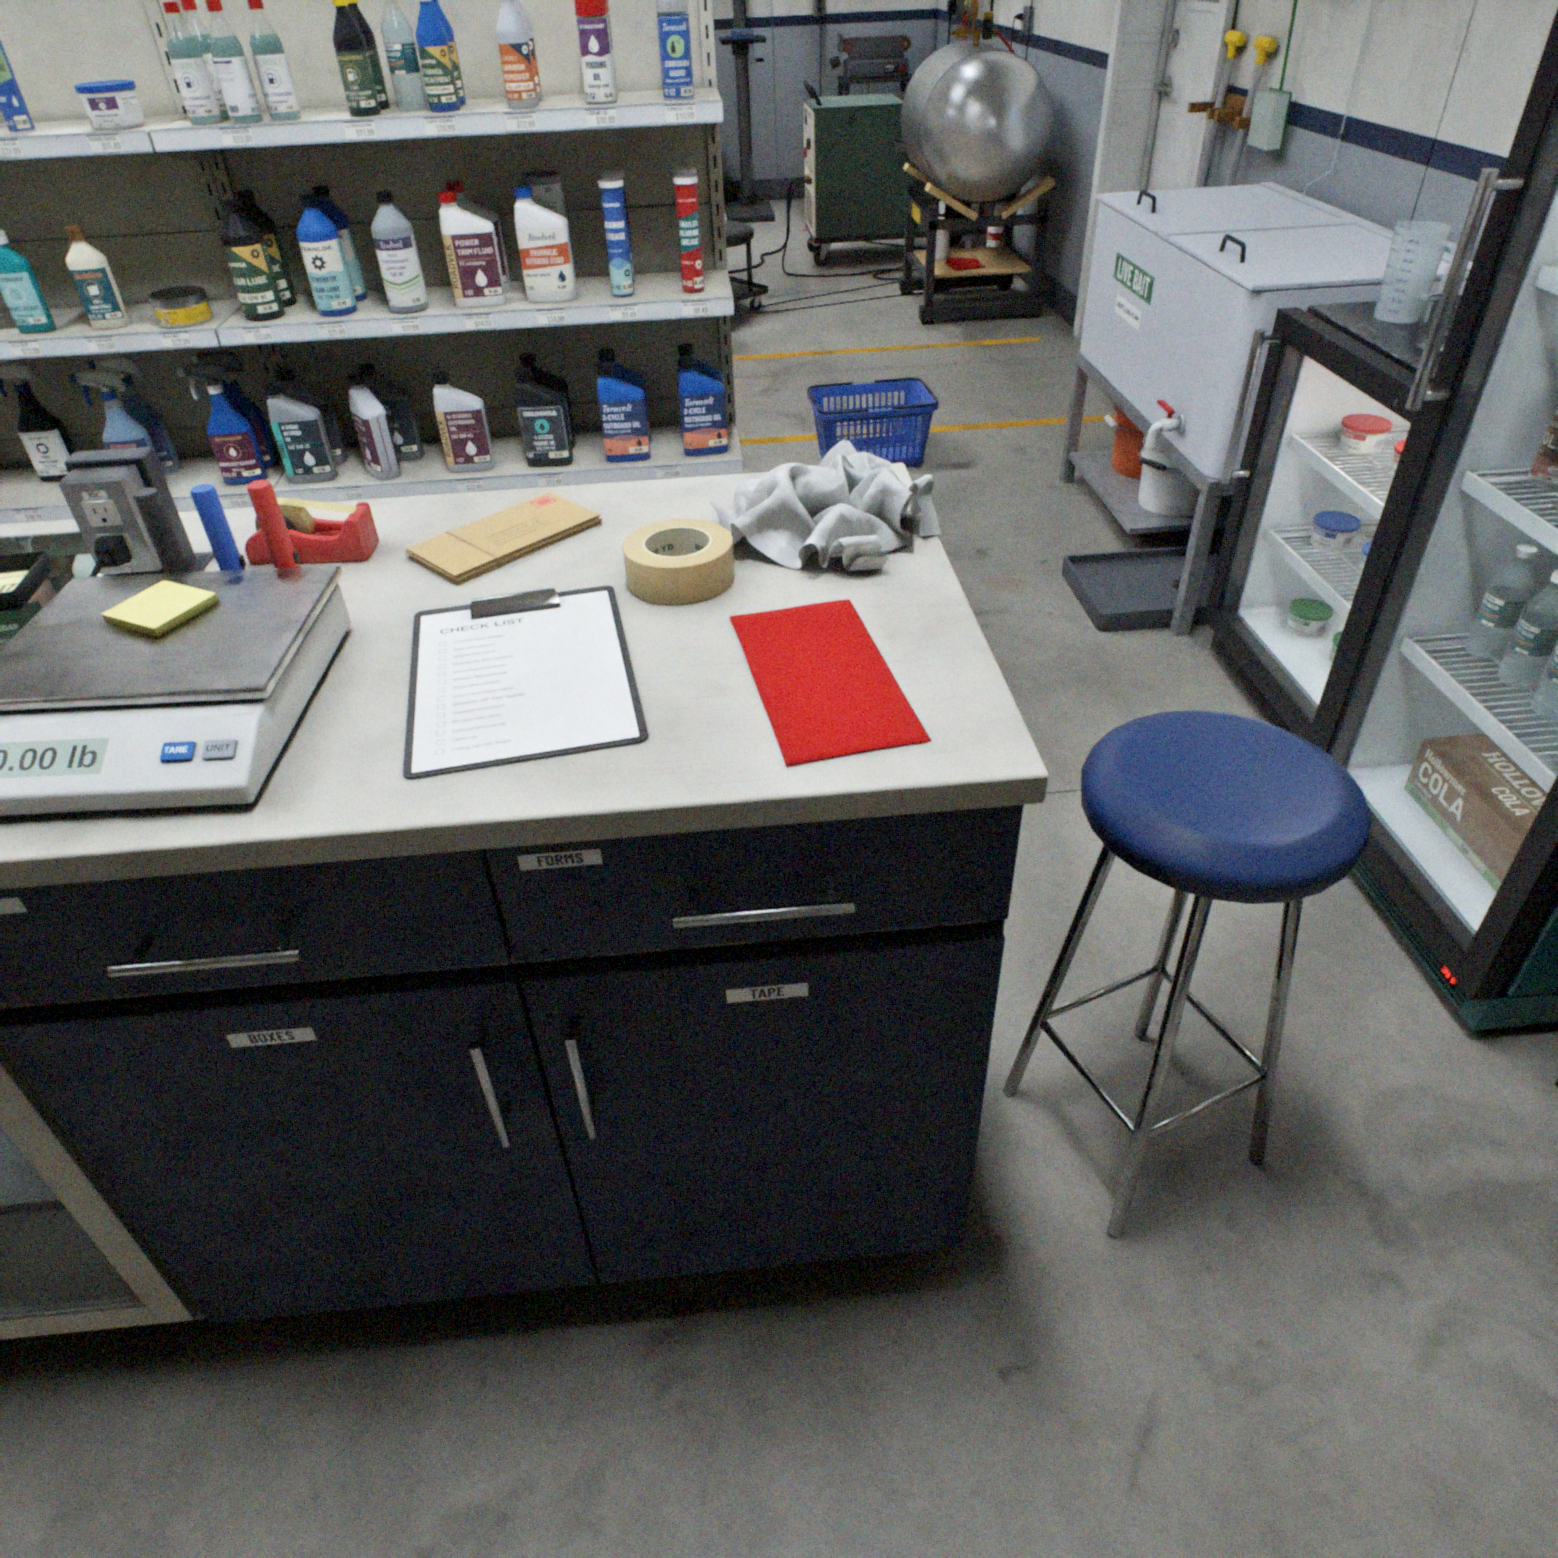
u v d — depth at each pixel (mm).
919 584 1252
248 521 1457
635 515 1428
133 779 949
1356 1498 1336
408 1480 1389
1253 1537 1308
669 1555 1314
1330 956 2026
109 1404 1474
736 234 5271
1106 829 1289
